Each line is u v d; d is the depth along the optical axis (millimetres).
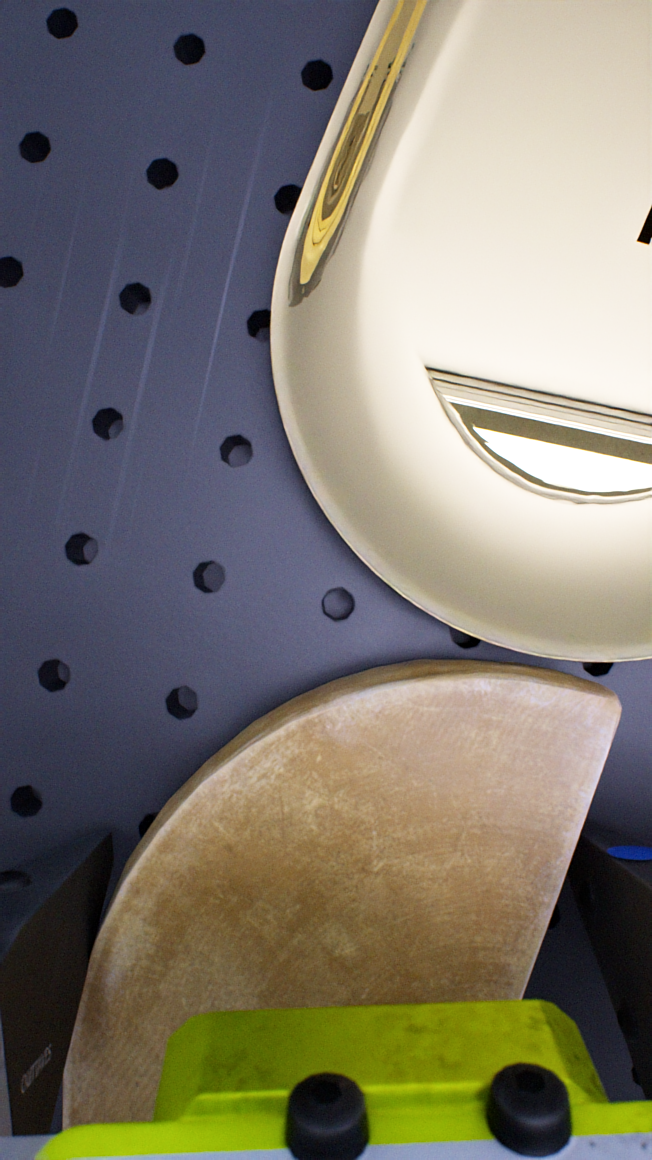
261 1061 70
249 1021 74
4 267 178
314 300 166
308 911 144
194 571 174
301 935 144
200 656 173
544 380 171
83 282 174
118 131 175
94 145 175
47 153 184
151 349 174
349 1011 75
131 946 145
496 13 172
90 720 173
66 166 175
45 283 174
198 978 144
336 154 163
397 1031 73
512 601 165
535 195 172
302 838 145
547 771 144
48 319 174
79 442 174
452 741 145
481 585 165
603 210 172
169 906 145
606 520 171
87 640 173
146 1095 144
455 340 172
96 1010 145
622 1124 66
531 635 161
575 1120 66
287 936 144
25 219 175
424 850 144
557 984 171
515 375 172
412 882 144
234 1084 68
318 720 146
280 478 173
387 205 172
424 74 172
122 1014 145
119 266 174
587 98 172
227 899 145
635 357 171
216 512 173
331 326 169
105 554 174
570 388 171
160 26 175
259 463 173
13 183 175
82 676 173
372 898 144
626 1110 67
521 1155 63
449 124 172
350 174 168
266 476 173
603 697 146
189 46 179
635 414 171
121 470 174
